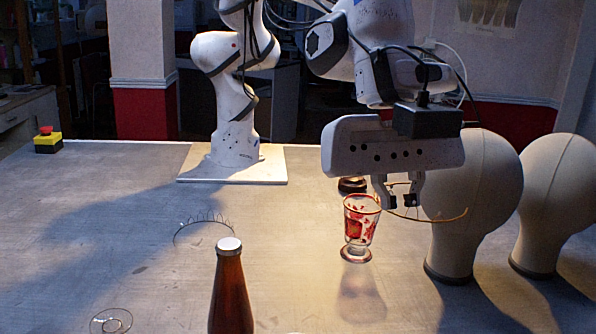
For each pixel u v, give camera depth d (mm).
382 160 498
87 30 3663
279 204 1024
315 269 781
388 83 483
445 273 753
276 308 673
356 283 748
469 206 660
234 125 1161
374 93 500
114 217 910
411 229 945
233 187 1099
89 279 701
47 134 1238
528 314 680
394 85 486
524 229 781
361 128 493
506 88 2443
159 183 1093
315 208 1016
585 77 2319
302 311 670
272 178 1143
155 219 915
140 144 1369
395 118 458
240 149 1189
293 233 900
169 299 673
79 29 3754
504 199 651
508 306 700
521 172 663
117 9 2040
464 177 652
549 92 2472
